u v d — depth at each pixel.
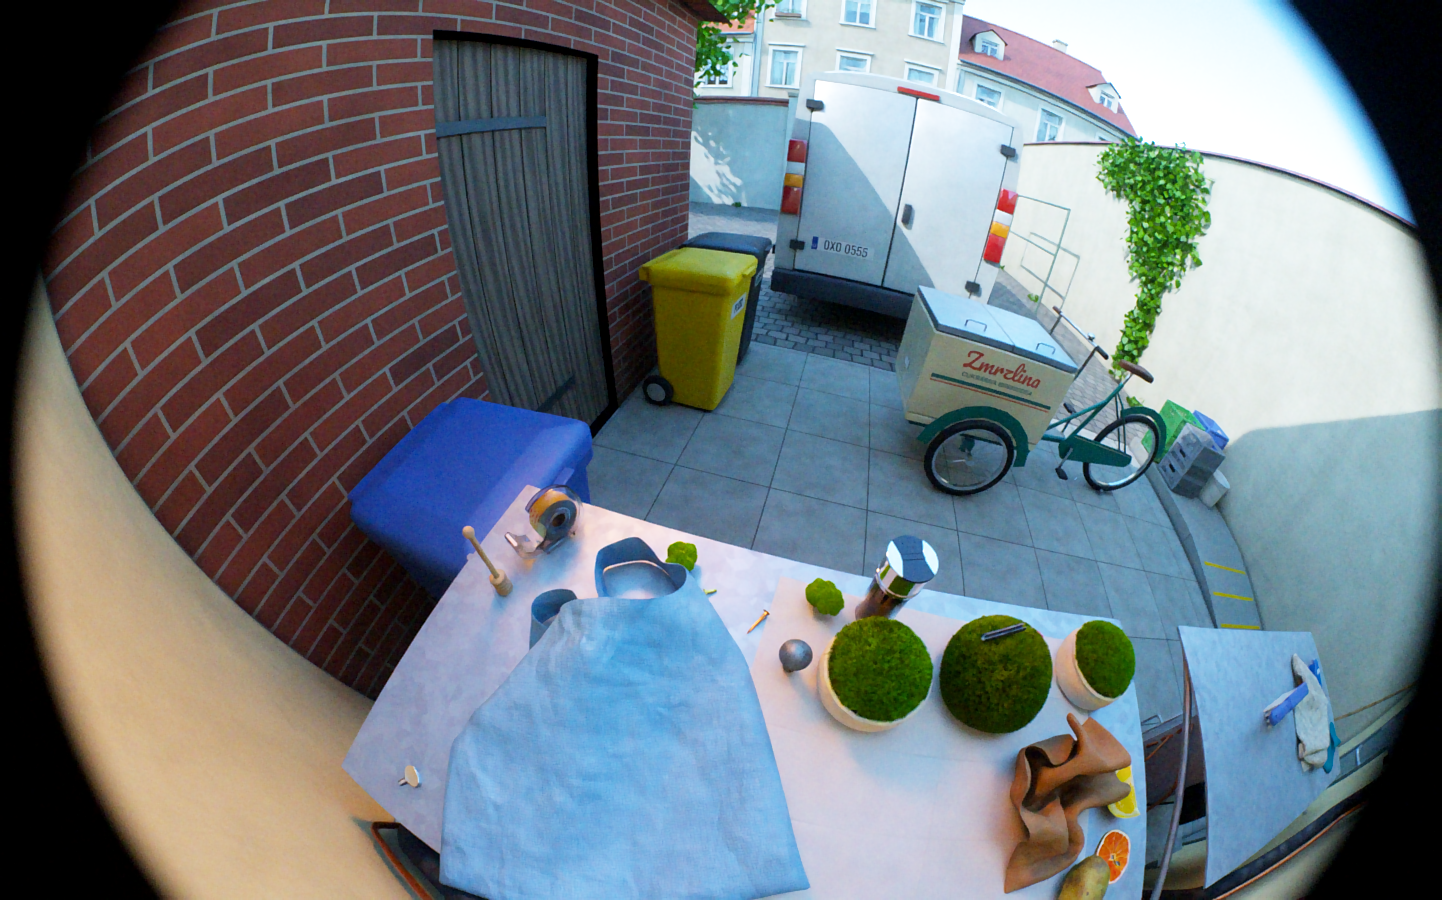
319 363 0.642
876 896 0.196
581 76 1.172
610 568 0.439
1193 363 2.351
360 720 0.563
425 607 1.146
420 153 0.694
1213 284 1.915
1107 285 3.917
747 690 0.333
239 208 0.289
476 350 1.271
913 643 0.324
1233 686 0.247
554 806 0.231
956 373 1.711
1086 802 0.192
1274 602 1.024
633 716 0.300
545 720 0.268
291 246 0.462
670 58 1.603
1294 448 1.040
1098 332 4.195
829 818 0.256
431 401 1.064
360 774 0.208
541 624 0.341
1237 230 1.387
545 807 0.229
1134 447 2.546
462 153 0.875
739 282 1.937
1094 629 0.322
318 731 0.324
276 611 0.554
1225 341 1.854
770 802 0.255
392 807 0.198
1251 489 1.513
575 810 0.235
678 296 1.973
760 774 0.274
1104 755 0.206
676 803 0.261
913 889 0.196
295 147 0.348
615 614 0.322
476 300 1.196
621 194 1.759
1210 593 1.375
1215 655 0.300
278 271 0.452
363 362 0.778
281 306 0.491
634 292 2.237
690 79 1.909
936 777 0.277
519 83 0.921
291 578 0.612
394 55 0.433
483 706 0.275
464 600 0.383
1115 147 3.089
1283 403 1.163
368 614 0.886
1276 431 1.251
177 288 0.209
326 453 0.713
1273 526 1.203
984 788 0.260
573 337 1.872
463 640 0.348
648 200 2.037
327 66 0.291
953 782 0.271
